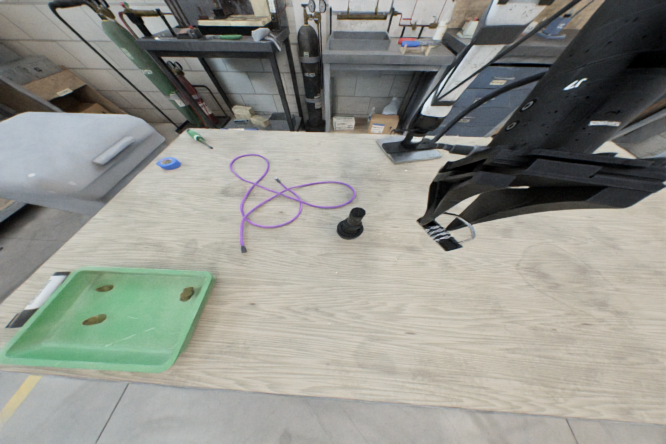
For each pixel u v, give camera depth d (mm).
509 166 92
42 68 1376
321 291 298
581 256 334
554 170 80
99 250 342
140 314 275
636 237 358
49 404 735
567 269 320
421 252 339
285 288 301
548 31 967
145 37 966
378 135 576
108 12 1013
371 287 302
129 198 419
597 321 273
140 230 368
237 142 553
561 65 86
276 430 694
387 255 336
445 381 233
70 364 219
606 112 77
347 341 258
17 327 258
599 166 74
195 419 711
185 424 703
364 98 1634
